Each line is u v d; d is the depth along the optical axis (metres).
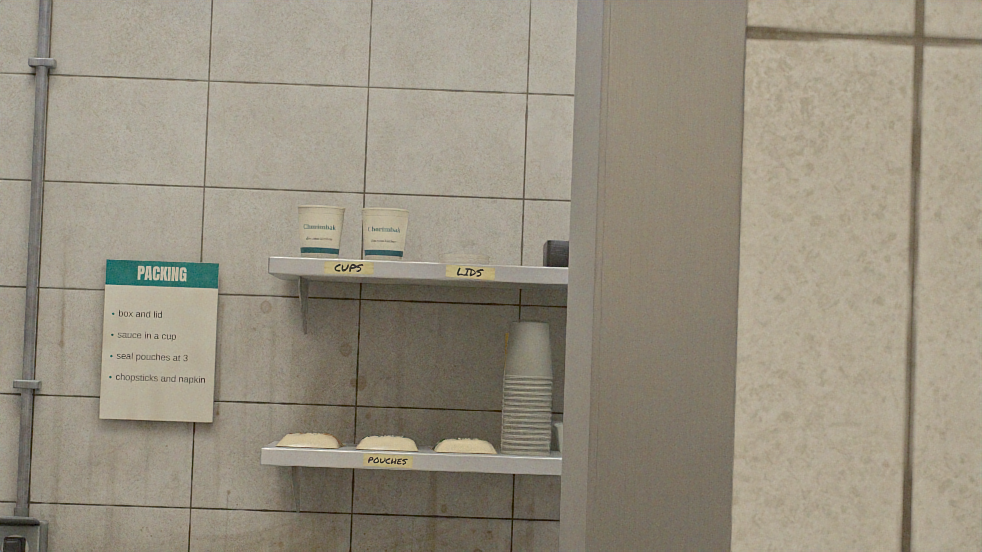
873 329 0.594
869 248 0.595
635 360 0.589
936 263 0.595
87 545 3.554
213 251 3.584
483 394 3.585
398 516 3.571
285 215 3.590
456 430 3.581
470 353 3.588
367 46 3.608
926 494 0.592
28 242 3.554
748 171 0.595
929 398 0.593
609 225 0.591
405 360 3.584
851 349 0.593
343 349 3.582
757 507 0.590
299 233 3.437
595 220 0.593
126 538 3.556
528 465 3.302
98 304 3.574
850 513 0.591
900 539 0.591
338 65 3.605
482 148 3.605
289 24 3.606
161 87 3.595
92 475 3.560
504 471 3.301
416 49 3.610
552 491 3.580
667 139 0.593
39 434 3.560
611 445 0.588
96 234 3.580
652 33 0.594
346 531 3.567
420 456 3.298
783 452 0.591
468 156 3.604
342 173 3.597
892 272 0.595
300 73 3.603
